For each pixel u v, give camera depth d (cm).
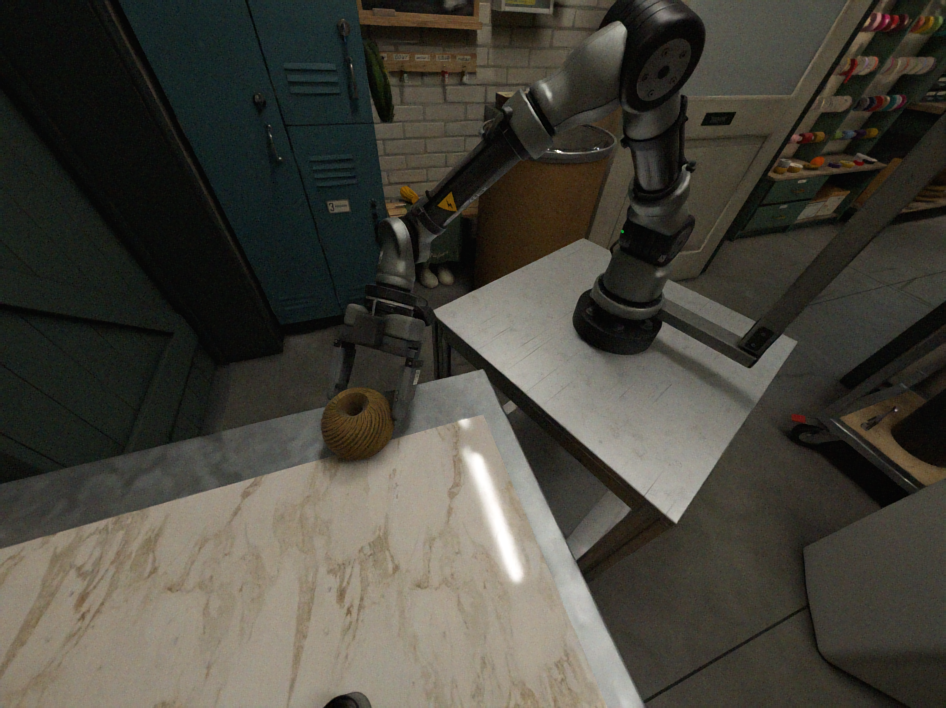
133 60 91.8
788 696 92.1
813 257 264.0
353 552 36.7
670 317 62.9
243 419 142.1
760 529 121.4
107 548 36.0
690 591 107.3
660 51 28.2
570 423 55.2
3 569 34.5
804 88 157.4
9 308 75.2
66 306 86.6
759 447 144.6
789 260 259.0
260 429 46.7
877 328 205.5
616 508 109.4
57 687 29.0
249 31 98.1
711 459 51.9
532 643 32.2
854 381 167.5
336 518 39.0
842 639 92.7
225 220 135.2
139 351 111.7
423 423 48.5
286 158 121.6
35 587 33.6
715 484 132.2
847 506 128.8
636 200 47.4
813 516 125.6
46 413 78.0
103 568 34.8
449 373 86.7
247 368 161.1
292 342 174.3
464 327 70.2
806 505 128.3
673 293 82.4
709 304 79.9
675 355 67.4
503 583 35.4
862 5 139.1
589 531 104.1
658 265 57.7
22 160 86.3
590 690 30.2
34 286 79.6
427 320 50.9
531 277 84.3
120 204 108.2
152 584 34.1
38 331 80.6
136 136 98.8
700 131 157.6
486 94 177.3
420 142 182.4
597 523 105.9
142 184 106.6
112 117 94.7
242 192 124.3
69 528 37.4
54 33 82.3
